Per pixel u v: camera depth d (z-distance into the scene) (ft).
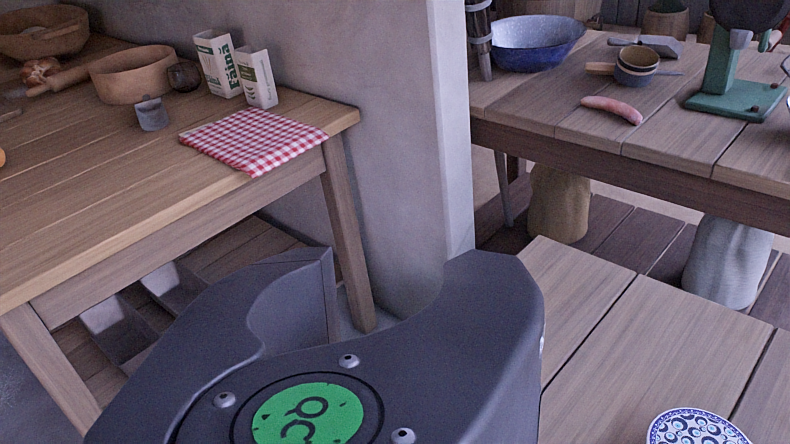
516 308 0.396
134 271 3.794
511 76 4.945
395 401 0.303
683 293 2.555
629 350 2.327
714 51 3.891
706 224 4.598
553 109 4.295
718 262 4.533
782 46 11.090
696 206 3.815
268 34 5.094
